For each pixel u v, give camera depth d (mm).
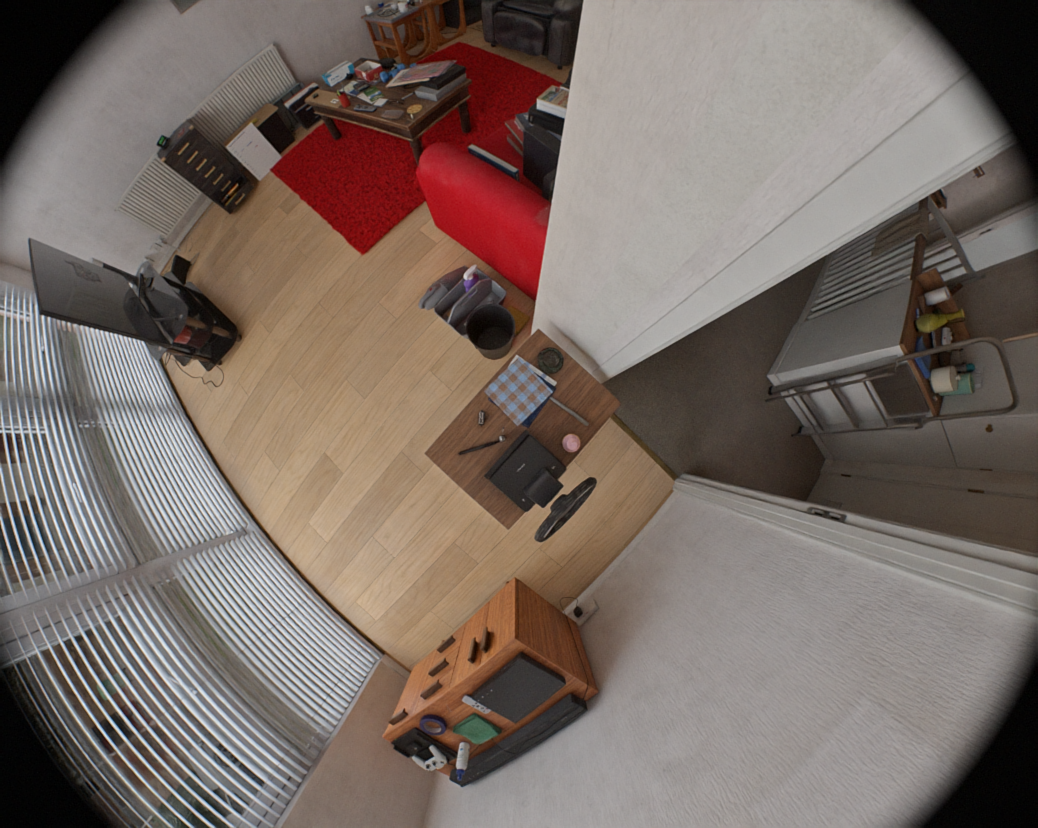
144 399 1320
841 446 1404
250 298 1649
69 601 412
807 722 325
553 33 1380
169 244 1554
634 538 1571
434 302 1566
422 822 707
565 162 384
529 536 1589
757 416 1615
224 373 1627
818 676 381
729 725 458
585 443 991
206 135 1207
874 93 74
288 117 1551
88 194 754
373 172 1656
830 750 245
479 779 819
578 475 1602
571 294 765
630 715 704
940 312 681
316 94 1247
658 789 431
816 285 1628
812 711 334
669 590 1059
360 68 1212
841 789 174
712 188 261
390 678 1407
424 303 1559
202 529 1201
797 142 151
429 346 1630
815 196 171
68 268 626
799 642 482
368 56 1661
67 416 711
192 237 1681
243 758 530
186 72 767
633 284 541
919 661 219
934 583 269
